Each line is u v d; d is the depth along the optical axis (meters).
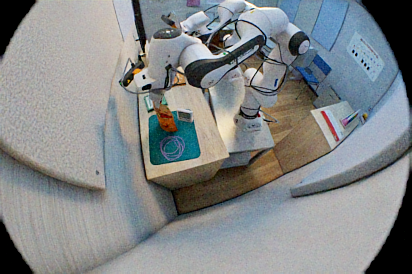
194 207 1.178
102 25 0.251
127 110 0.568
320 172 0.244
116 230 0.223
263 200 0.461
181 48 0.300
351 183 0.111
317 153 0.807
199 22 0.512
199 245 0.212
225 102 1.002
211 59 0.287
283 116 1.676
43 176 0.089
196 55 0.294
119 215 0.266
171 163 0.618
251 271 0.080
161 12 1.657
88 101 0.217
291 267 0.056
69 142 0.145
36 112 0.074
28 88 0.052
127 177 0.401
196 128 0.702
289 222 0.156
